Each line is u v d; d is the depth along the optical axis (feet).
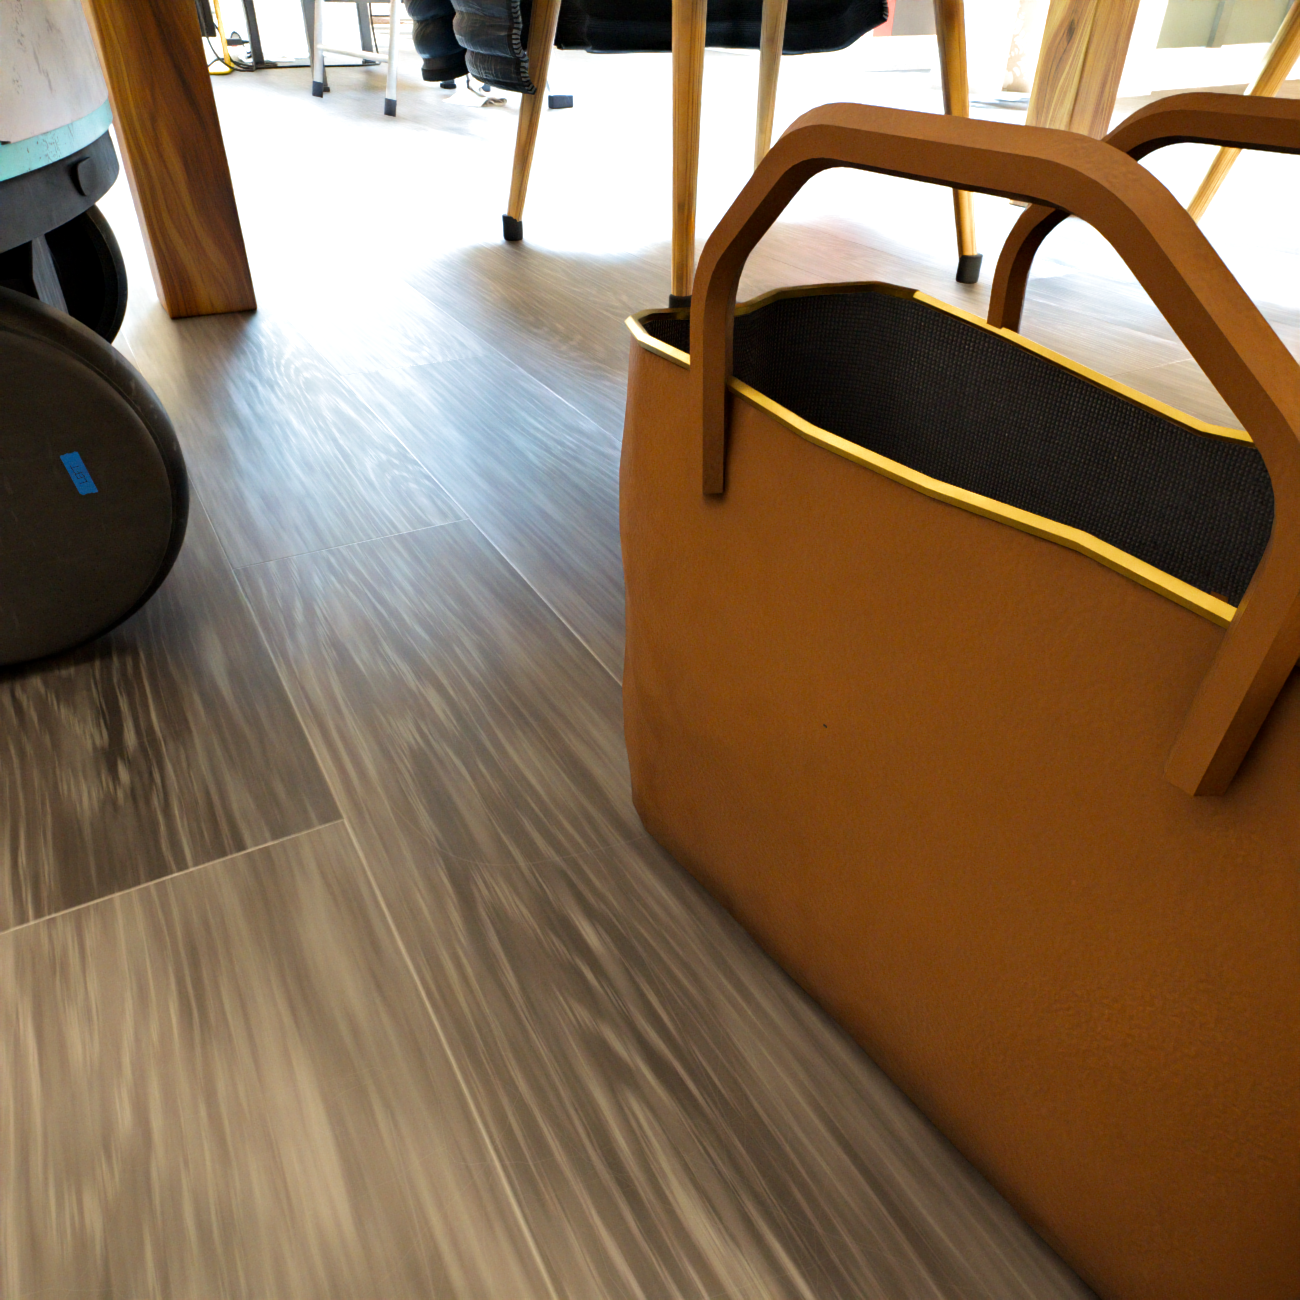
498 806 1.481
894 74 11.579
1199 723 0.618
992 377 1.162
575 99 9.147
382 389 2.924
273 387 2.920
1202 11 10.006
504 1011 1.192
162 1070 1.126
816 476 0.871
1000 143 0.580
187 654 1.794
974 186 0.602
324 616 1.905
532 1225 0.993
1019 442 1.160
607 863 1.389
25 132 1.488
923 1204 1.016
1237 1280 0.786
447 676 1.750
